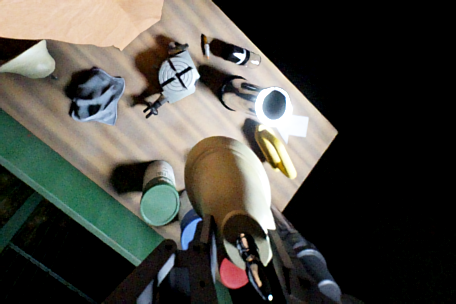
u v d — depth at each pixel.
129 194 0.388
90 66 0.380
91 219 0.308
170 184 0.329
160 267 0.076
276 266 0.092
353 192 0.552
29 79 0.360
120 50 0.391
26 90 0.359
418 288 0.374
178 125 0.409
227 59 0.390
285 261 0.081
